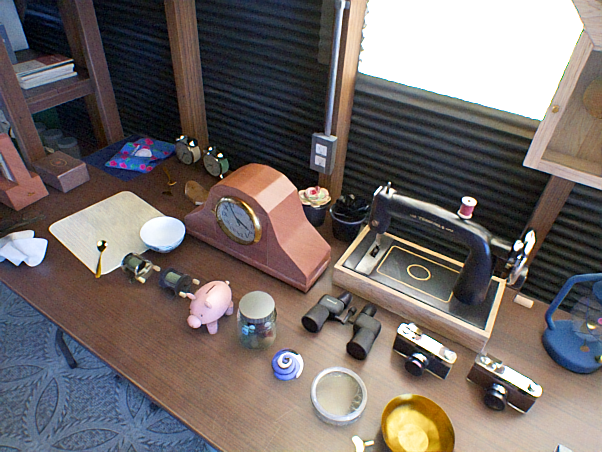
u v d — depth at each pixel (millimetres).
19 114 1395
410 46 1067
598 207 1017
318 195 1264
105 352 925
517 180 1092
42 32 1933
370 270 1077
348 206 1224
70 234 1212
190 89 1487
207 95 1557
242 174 1070
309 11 1166
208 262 1160
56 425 1503
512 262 880
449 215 936
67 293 1048
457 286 1009
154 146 1603
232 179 1052
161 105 1727
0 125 1987
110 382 1644
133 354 925
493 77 997
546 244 1141
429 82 1084
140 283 1087
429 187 1248
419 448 793
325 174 1318
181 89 1475
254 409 844
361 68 1165
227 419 825
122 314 1007
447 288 1042
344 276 1083
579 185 1019
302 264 1057
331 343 976
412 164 1241
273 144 1499
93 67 1556
